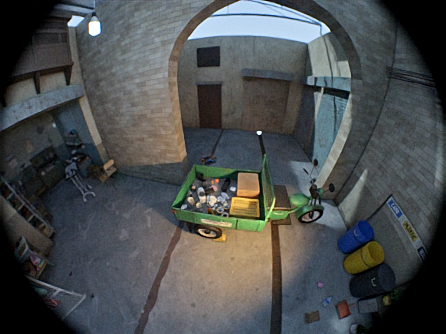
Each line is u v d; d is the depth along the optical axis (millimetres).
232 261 1646
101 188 2802
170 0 954
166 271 1460
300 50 3552
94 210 2184
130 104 2026
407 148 743
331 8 668
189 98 5612
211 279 1414
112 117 2257
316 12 858
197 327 833
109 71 1659
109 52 1436
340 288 959
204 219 1573
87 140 2710
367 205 1416
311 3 752
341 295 865
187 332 762
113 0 824
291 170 3488
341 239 1534
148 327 725
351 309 622
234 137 5369
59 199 2191
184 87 5334
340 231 1775
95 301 770
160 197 2718
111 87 1852
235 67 4525
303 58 3707
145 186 2987
